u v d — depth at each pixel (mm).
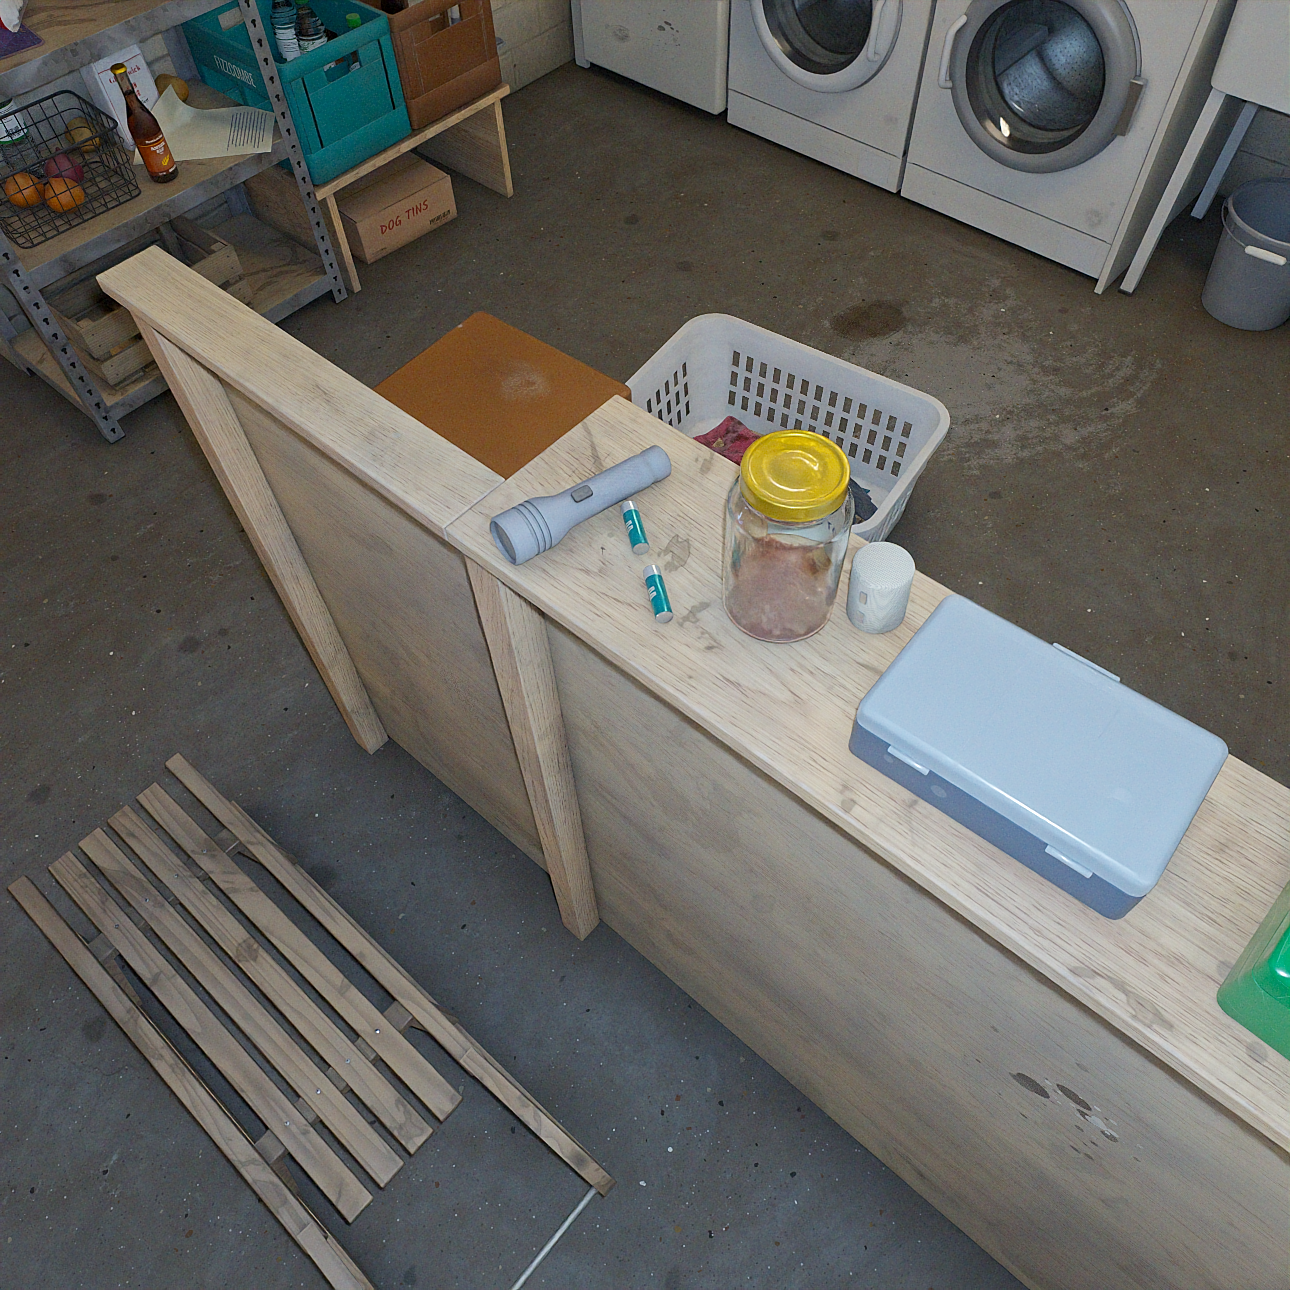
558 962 1660
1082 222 2541
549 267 2718
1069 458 2277
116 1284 1418
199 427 1228
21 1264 1434
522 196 2910
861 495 2157
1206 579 2076
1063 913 668
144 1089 1563
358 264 2744
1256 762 1838
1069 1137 948
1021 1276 1360
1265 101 2112
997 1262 1410
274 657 2017
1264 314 2458
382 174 2765
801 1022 1290
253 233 2682
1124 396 2387
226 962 1672
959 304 2592
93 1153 1513
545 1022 1606
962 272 2666
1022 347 2493
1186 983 641
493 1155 1500
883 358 2481
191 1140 1520
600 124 3121
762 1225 1441
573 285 2671
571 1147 1286
